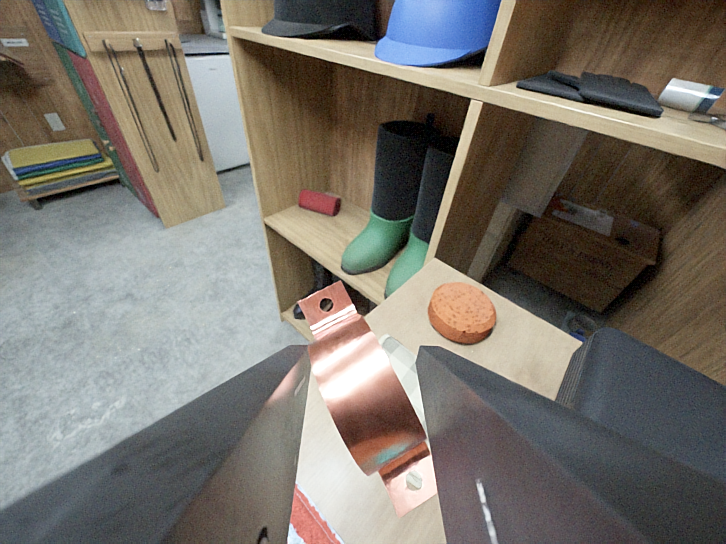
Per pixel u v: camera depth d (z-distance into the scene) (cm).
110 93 139.7
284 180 103.3
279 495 5.6
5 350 122.5
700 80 46.7
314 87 93.6
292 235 98.8
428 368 8.3
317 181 115.8
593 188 172.2
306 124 98.4
